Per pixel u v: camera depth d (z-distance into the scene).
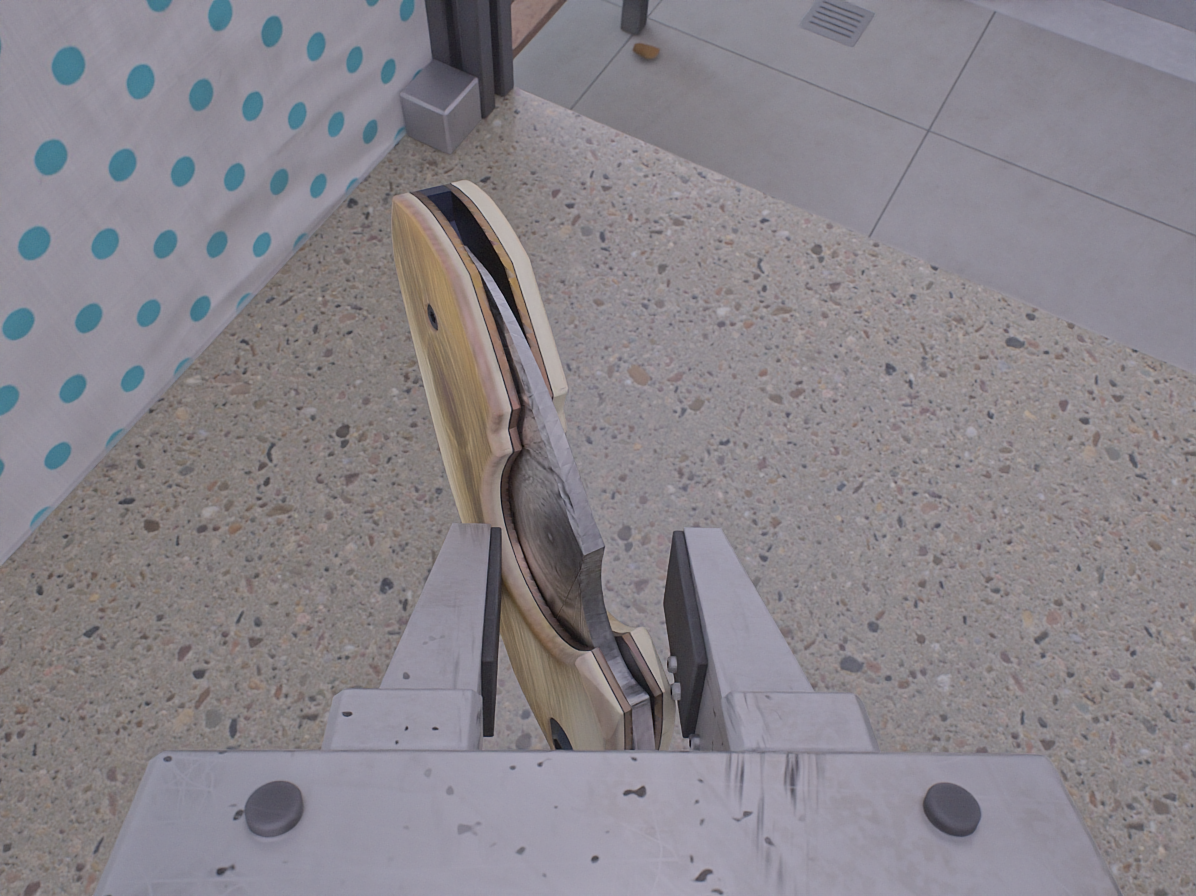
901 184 1.701
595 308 0.573
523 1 1.490
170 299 0.503
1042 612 0.491
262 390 0.536
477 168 0.625
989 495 0.522
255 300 0.566
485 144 0.636
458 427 0.169
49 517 0.495
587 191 0.619
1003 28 1.917
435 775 0.107
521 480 0.166
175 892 0.094
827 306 0.581
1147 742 0.461
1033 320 0.582
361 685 0.459
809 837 0.103
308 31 0.505
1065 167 1.736
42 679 0.455
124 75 0.412
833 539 0.506
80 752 0.439
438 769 0.107
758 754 0.112
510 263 0.153
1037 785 0.110
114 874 0.096
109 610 0.472
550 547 0.164
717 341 0.565
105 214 0.437
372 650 0.467
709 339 0.566
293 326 0.558
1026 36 1.908
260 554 0.489
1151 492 0.527
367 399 0.536
